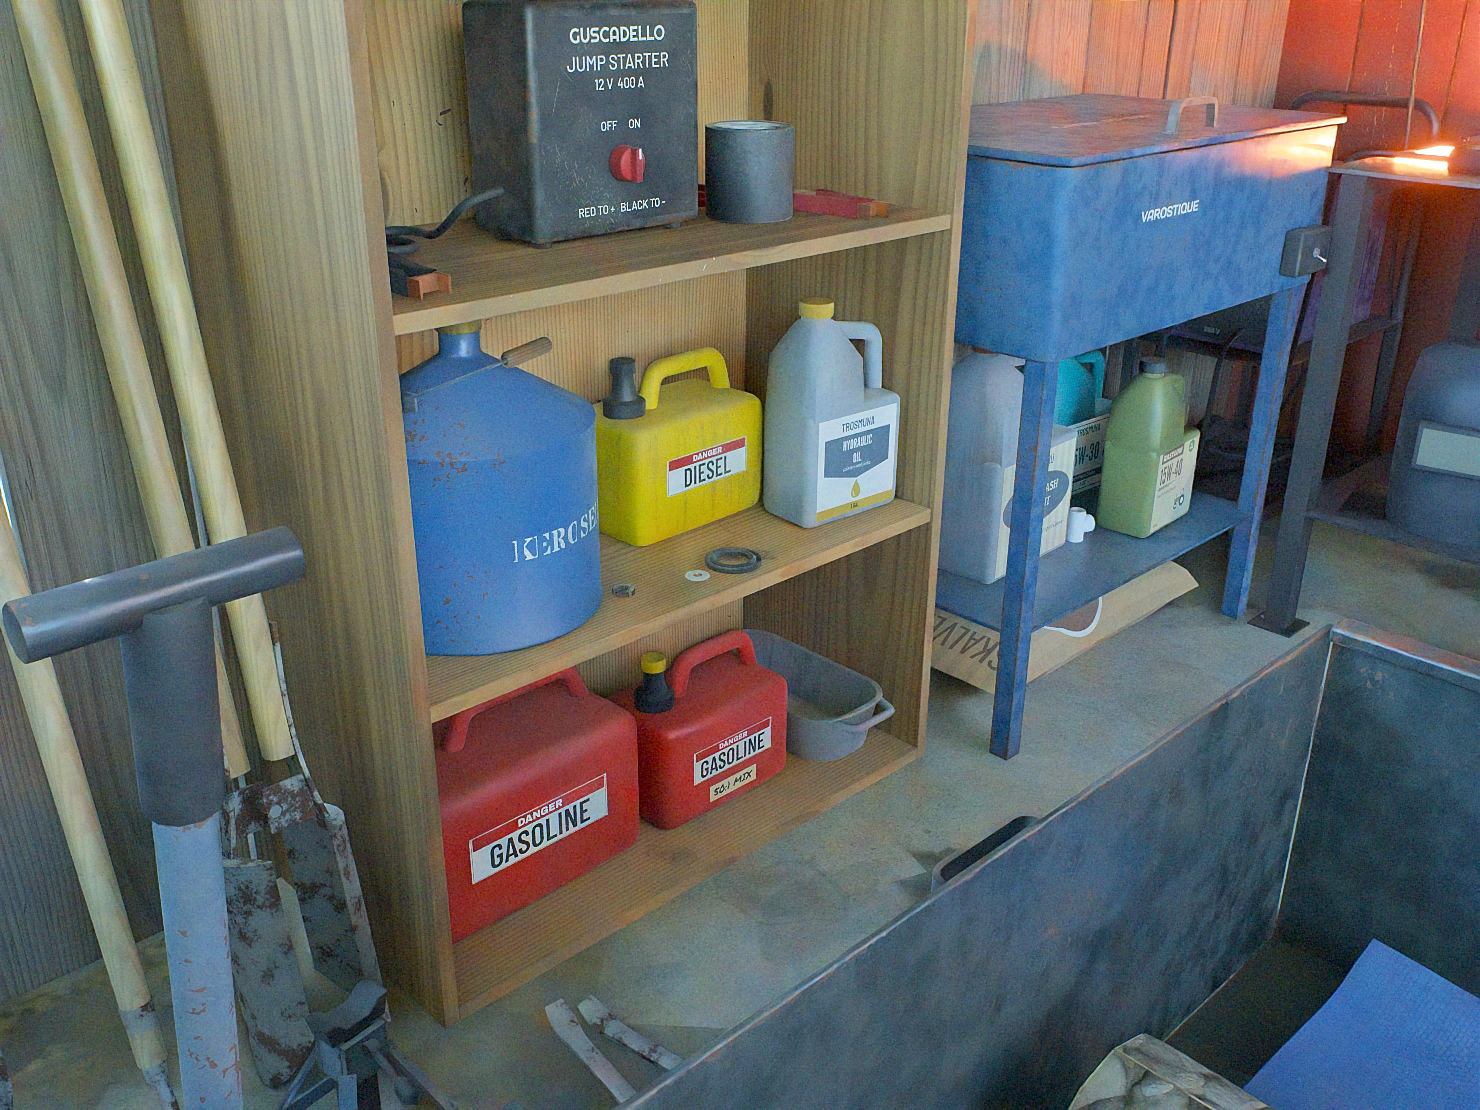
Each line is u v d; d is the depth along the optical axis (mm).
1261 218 2095
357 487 1331
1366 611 2551
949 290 1787
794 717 1990
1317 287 2595
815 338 1755
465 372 1476
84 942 1621
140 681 498
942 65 1698
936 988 708
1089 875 799
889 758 2032
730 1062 595
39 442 1419
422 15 1567
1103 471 2323
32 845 1541
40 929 1577
